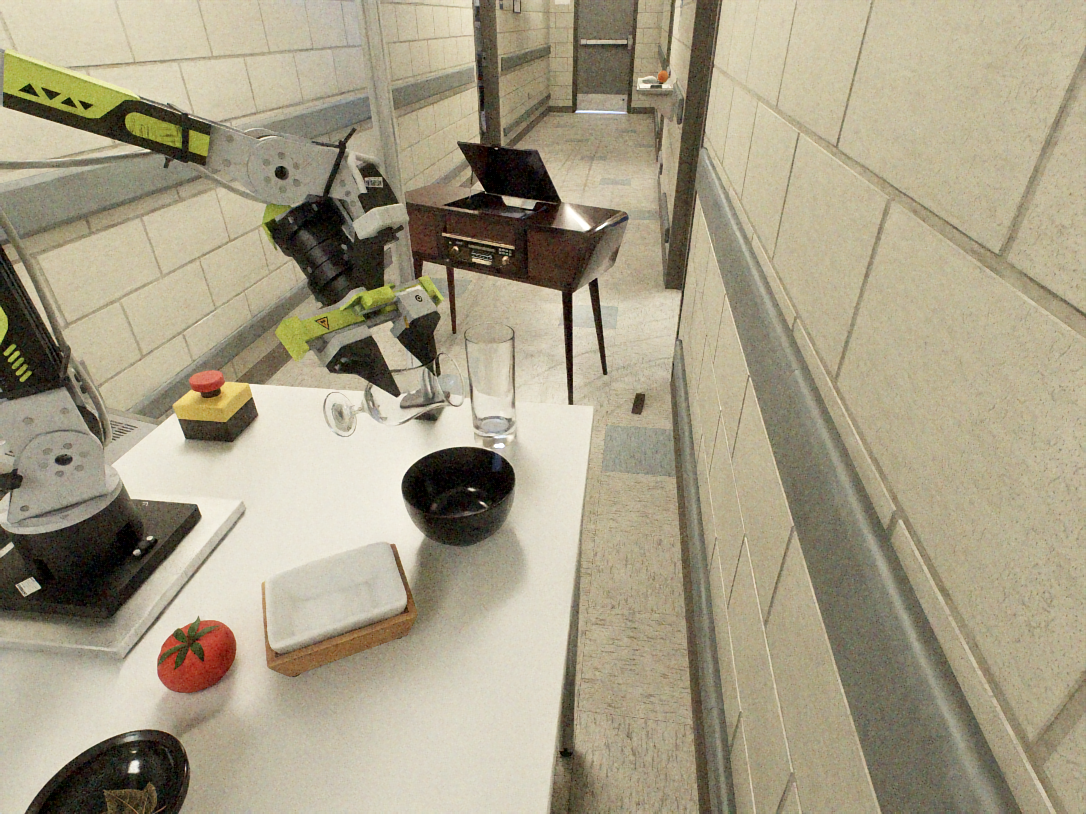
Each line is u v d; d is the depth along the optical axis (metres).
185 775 0.428
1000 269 0.399
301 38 2.860
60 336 0.564
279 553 0.657
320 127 3.021
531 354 2.975
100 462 0.567
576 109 10.768
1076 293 0.328
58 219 1.693
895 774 0.425
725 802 0.996
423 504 0.683
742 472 1.120
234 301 2.498
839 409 0.657
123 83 1.909
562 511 0.714
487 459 0.699
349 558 0.589
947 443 0.440
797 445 0.699
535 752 0.480
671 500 2.068
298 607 0.569
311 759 0.476
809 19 0.904
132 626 0.562
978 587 0.393
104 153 1.856
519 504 0.724
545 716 0.504
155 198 2.058
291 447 0.820
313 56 2.972
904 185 0.542
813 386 0.726
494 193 2.658
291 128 2.772
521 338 3.125
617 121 9.799
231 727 0.497
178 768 0.445
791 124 0.968
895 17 0.594
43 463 0.542
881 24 0.627
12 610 0.578
